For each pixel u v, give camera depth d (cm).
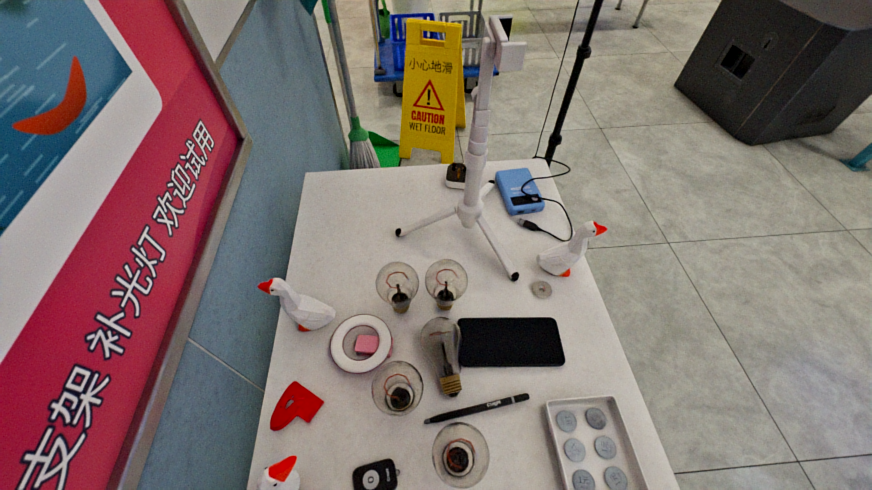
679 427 111.3
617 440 44.2
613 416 45.7
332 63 247.9
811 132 191.5
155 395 33.1
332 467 43.0
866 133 196.3
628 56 249.4
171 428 37.2
